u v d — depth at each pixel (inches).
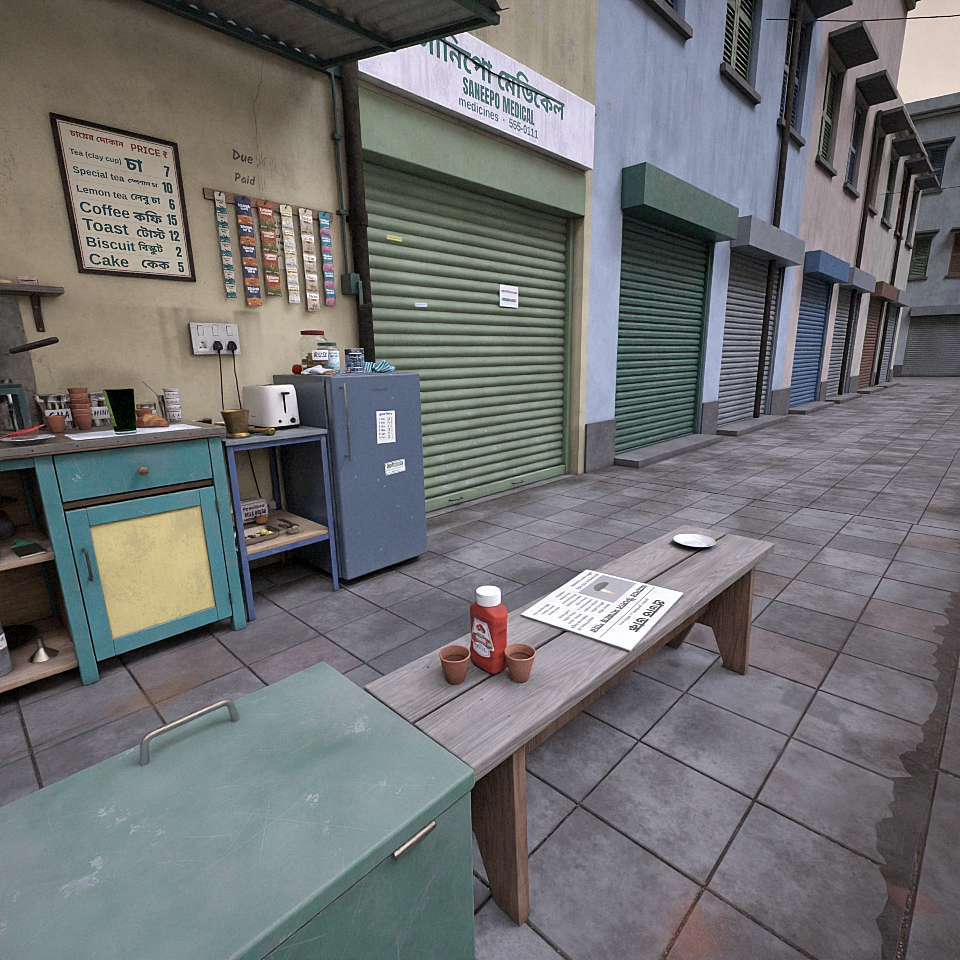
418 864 25.12
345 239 111.12
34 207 77.27
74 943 19.24
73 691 69.54
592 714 62.84
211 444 77.28
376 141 113.93
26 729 62.51
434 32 80.61
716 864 44.28
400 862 24.21
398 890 24.40
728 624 70.08
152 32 83.95
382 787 25.97
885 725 59.96
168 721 63.33
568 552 115.19
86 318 83.53
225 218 94.56
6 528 72.90
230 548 81.59
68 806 25.25
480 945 38.40
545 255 167.59
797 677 69.15
